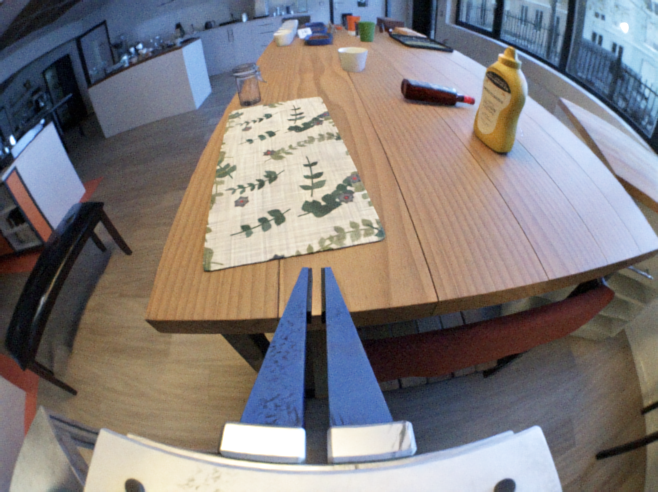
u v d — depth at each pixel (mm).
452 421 938
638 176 484
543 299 1113
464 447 63
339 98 571
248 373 1109
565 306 323
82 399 907
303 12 3674
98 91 2393
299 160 408
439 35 3094
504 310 1208
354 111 522
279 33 1058
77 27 2500
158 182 2034
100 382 996
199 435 911
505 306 1210
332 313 117
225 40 3624
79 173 2407
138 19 3173
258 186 373
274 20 3493
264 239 312
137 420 908
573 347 1051
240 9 3646
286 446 65
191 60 2661
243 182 380
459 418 942
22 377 849
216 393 1042
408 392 1040
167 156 2301
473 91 645
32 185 1310
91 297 1330
